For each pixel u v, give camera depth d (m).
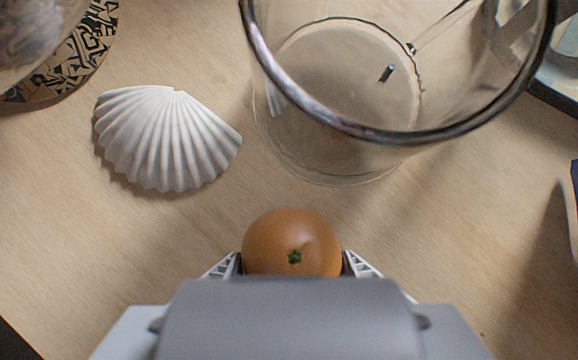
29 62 0.124
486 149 0.231
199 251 0.221
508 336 0.222
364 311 0.073
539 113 0.234
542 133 0.233
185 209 0.222
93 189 0.222
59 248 0.218
